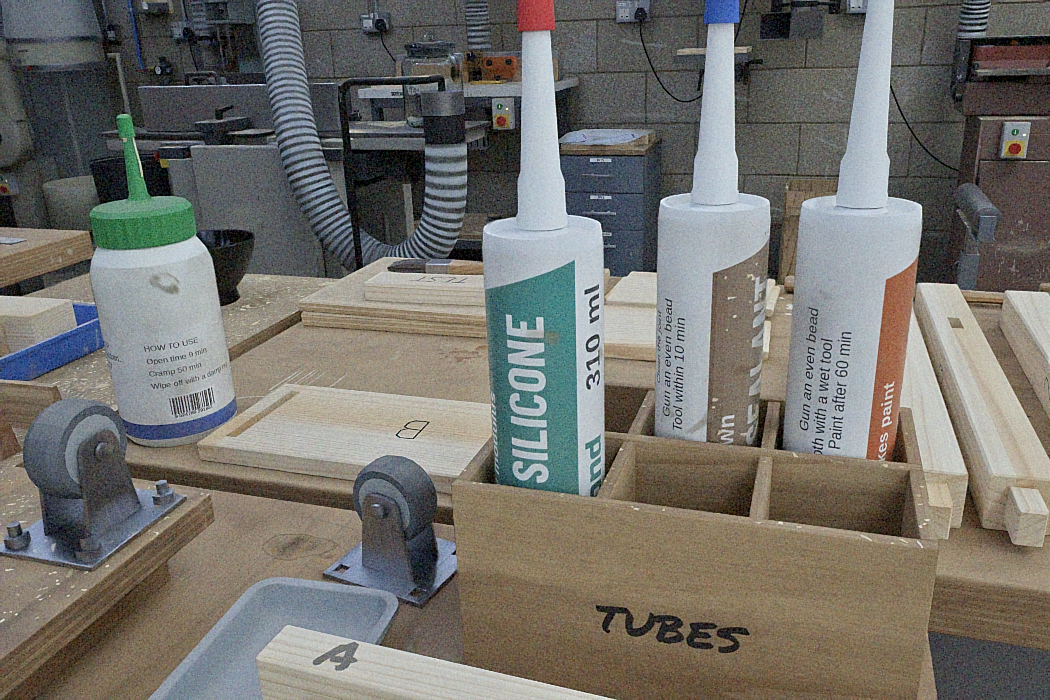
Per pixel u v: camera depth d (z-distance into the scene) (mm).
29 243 1172
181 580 513
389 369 824
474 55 3777
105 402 772
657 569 356
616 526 355
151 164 4256
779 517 399
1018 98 3105
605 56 3926
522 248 337
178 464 654
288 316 994
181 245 652
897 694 341
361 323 934
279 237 2282
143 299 638
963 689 575
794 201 3482
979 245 3206
